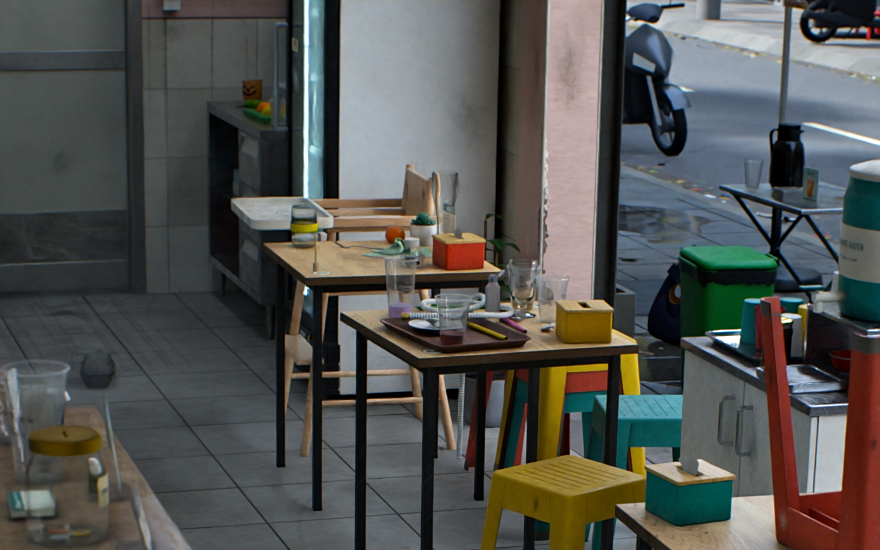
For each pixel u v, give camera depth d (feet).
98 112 32.329
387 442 25.144
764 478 16.903
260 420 25.941
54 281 32.798
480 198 26.453
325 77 25.511
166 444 24.813
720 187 32.430
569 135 25.301
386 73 25.659
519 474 18.463
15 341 29.652
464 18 25.768
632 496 18.378
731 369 17.250
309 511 22.488
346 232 26.045
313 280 21.700
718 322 26.918
